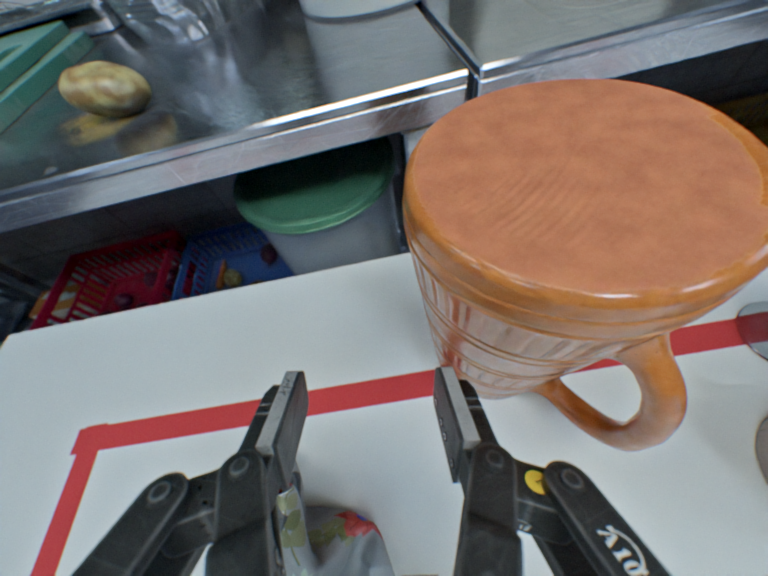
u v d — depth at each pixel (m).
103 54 0.473
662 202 0.089
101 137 0.302
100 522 0.248
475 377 0.189
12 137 0.342
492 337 0.115
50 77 0.424
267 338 0.318
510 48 0.263
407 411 0.256
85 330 0.365
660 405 0.129
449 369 0.118
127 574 0.061
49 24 0.498
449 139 0.123
